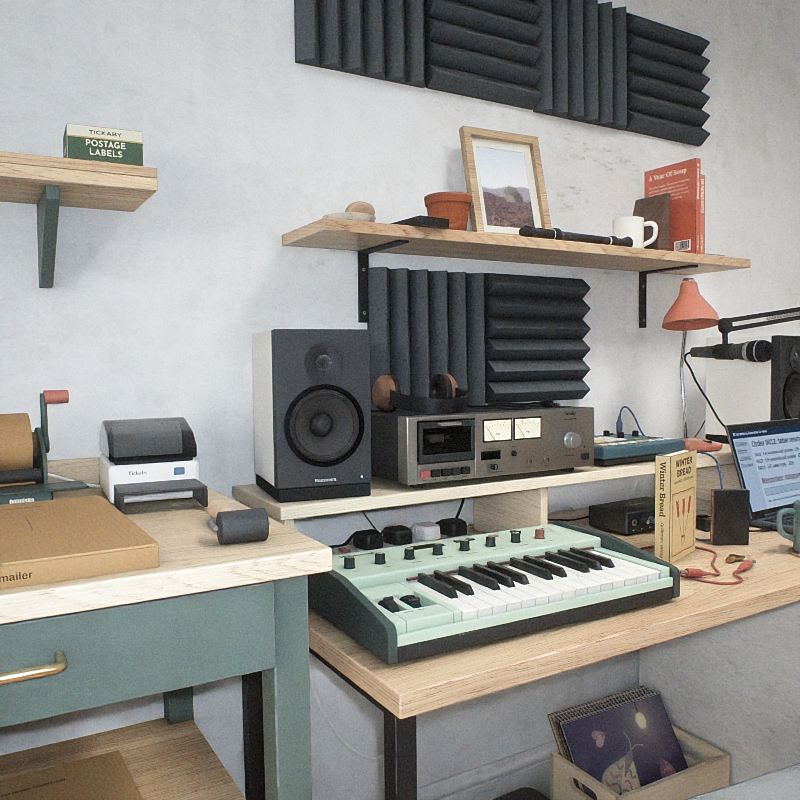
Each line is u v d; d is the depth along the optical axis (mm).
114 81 1302
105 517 897
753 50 2189
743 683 1678
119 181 1135
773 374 1824
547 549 1196
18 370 1246
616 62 1877
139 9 1317
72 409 1292
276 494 1207
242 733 1474
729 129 2146
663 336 2038
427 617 922
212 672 787
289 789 856
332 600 1031
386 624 897
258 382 1309
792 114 2298
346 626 992
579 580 1072
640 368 1997
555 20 1775
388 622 902
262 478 1315
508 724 1819
